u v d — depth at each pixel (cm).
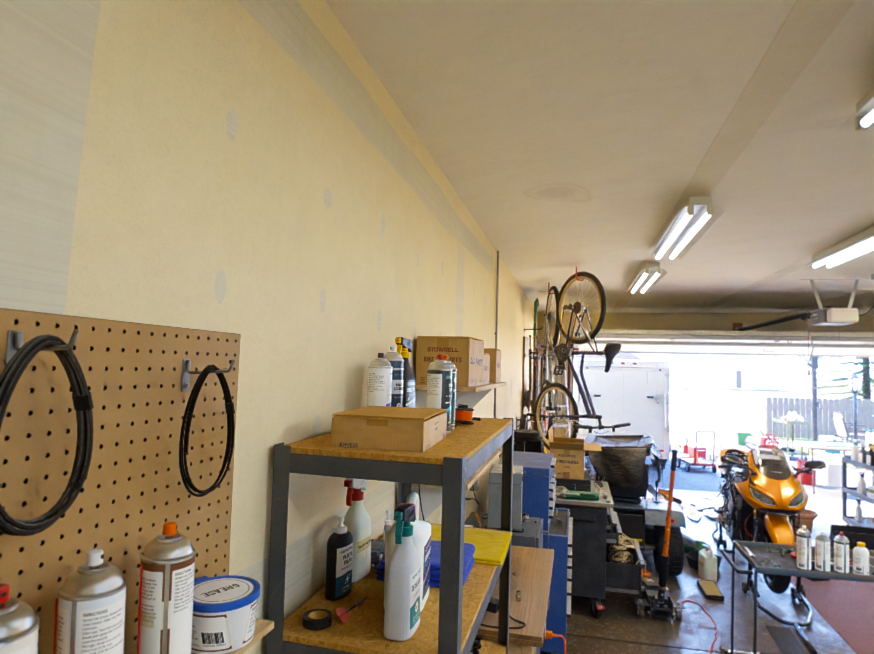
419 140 218.1
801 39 143.0
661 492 753.9
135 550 74.7
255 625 86.2
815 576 266.5
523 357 644.8
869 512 708.4
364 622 115.1
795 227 329.9
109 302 73.3
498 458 451.8
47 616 61.4
